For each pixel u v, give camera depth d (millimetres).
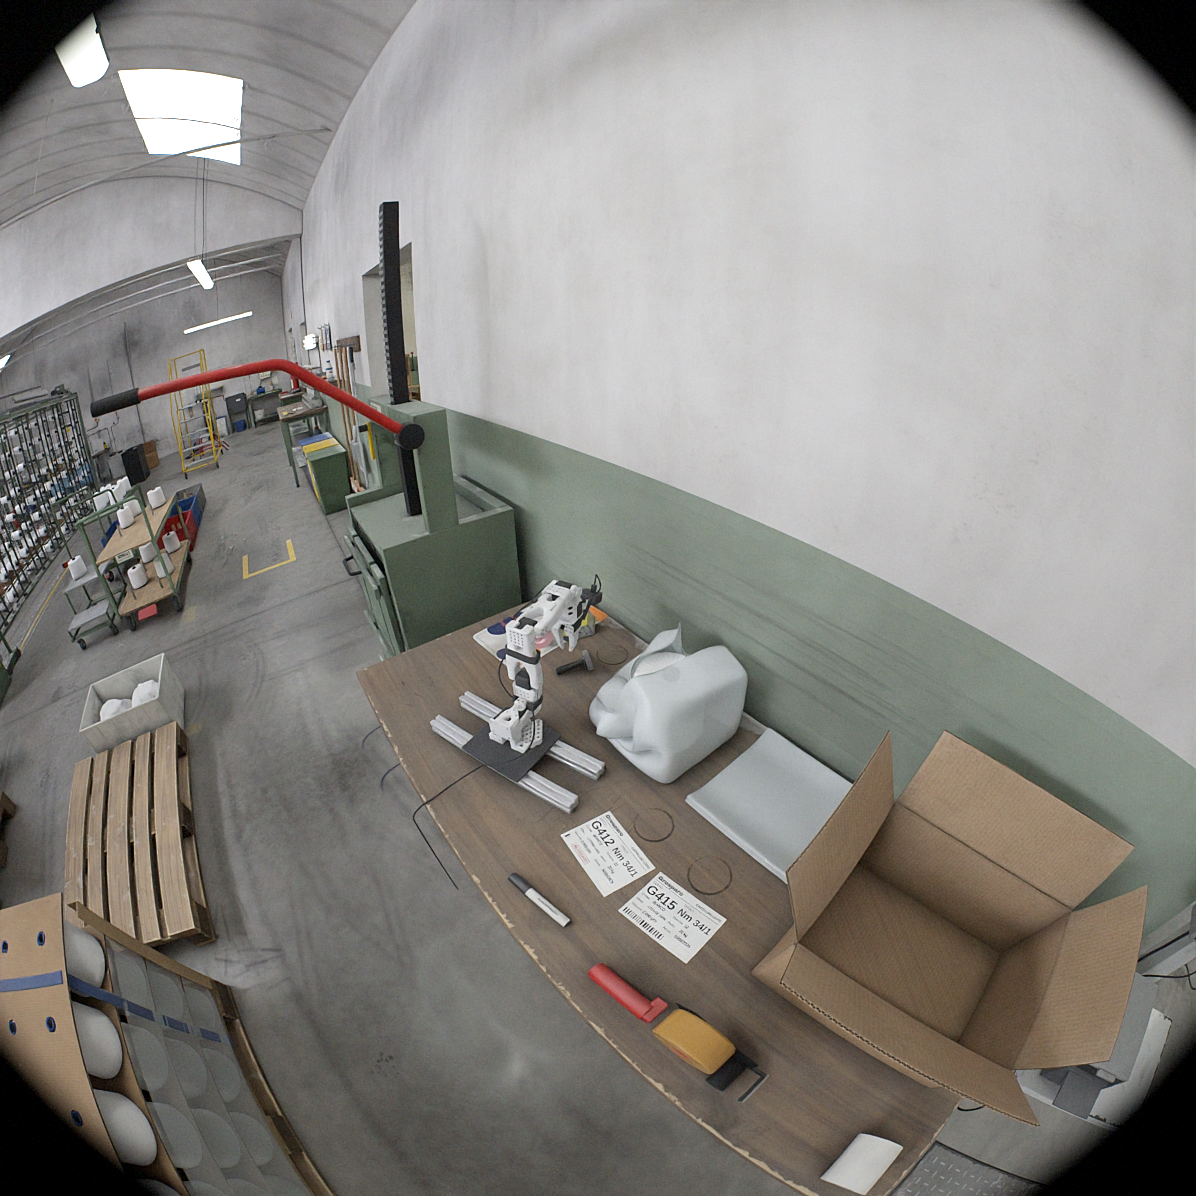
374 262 2097
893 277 475
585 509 1285
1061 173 195
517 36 684
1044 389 370
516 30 672
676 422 922
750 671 991
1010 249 320
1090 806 396
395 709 1023
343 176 2261
